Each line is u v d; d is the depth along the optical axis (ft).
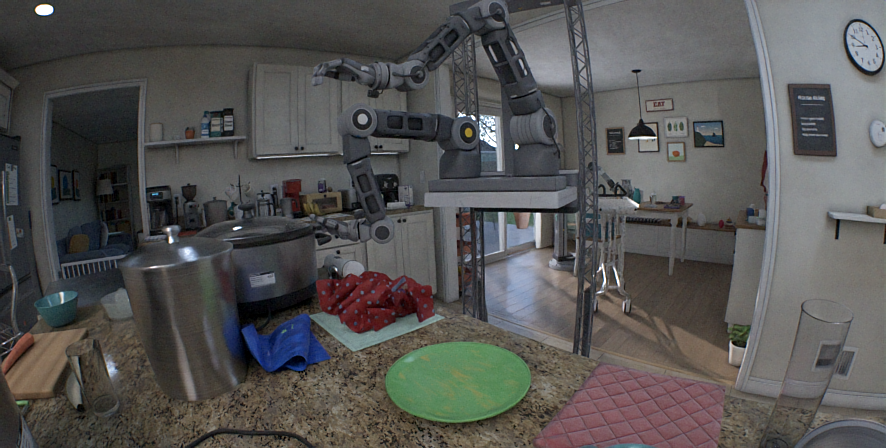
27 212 4.161
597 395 1.178
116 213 15.920
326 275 3.271
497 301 10.474
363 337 1.927
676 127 13.504
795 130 3.308
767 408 0.798
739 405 0.892
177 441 0.862
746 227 5.822
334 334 1.960
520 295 10.848
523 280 12.361
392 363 1.639
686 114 13.045
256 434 1.012
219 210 6.681
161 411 1.005
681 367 5.504
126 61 5.889
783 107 3.448
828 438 0.354
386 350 1.778
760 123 10.256
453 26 2.606
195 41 6.949
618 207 7.859
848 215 2.479
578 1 3.642
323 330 2.023
